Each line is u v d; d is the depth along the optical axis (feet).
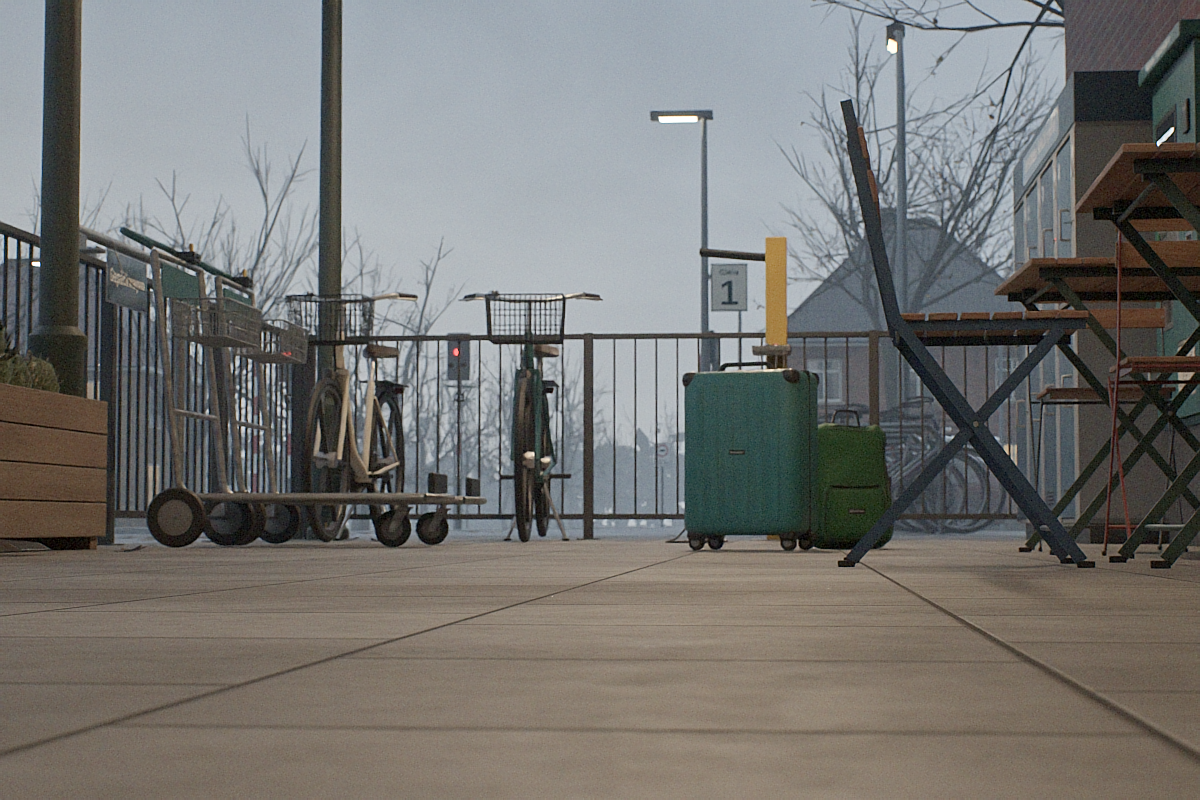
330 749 2.314
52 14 21.316
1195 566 12.279
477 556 16.119
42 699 2.975
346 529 33.437
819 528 20.925
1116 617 5.580
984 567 12.006
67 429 19.737
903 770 2.116
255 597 7.112
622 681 3.313
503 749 2.314
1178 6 32.576
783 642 4.404
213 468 29.671
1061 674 3.466
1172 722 2.627
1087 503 25.860
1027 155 31.323
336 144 33.793
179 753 2.274
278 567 12.037
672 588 8.099
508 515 34.137
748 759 2.215
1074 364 18.503
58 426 19.444
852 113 12.260
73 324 21.204
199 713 2.754
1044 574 10.338
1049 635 4.679
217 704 2.892
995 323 12.165
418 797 1.908
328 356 33.527
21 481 18.504
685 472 19.989
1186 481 13.440
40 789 1.966
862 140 12.223
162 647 4.229
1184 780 2.033
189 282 23.408
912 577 9.761
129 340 25.811
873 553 17.728
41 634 4.728
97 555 16.665
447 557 15.638
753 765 2.160
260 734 2.479
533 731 2.515
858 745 2.355
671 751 2.293
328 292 33.595
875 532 12.126
